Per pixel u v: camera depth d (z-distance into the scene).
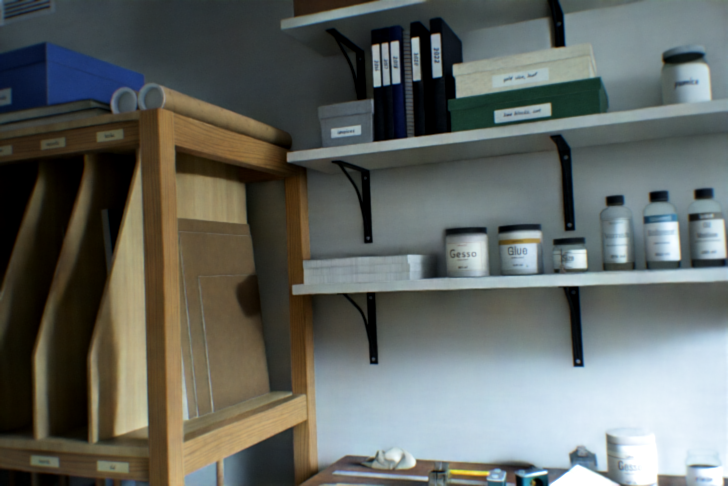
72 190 1.662
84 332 1.488
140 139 1.275
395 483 1.481
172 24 1.999
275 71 1.871
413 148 1.487
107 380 1.352
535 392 1.596
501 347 1.627
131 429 1.405
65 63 1.571
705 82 1.338
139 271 1.452
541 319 1.595
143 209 1.269
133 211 1.446
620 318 1.534
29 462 1.358
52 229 1.600
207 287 1.601
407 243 1.719
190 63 1.973
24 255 1.525
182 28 1.986
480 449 1.640
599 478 1.326
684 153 1.496
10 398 1.469
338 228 1.790
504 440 1.620
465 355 1.658
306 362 1.735
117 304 1.388
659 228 1.356
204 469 1.919
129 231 1.432
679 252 1.361
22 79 1.560
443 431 1.673
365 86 1.768
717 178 1.471
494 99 1.439
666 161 1.508
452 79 1.554
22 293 1.514
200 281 1.580
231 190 1.788
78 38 2.126
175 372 1.262
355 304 1.646
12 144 1.397
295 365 1.745
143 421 1.439
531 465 1.555
